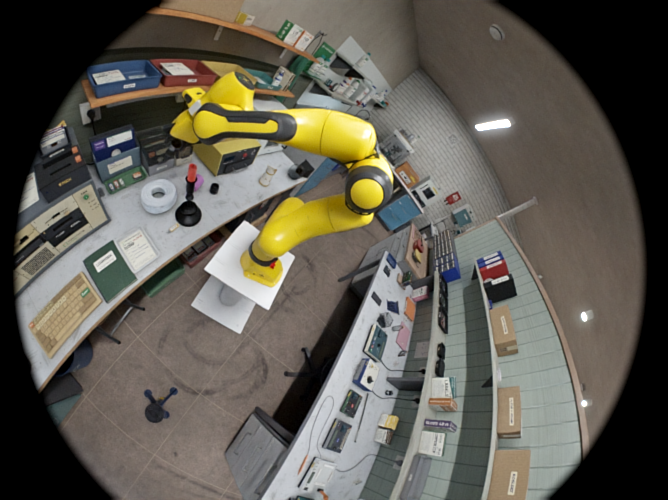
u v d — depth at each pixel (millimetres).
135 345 795
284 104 1272
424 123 2514
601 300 542
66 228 253
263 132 300
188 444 739
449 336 1205
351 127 307
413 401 973
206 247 1355
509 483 231
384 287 1480
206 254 1312
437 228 3662
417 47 1269
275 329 1538
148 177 595
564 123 378
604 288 496
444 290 1524
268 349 1429
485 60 601
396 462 679
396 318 1441
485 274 1175
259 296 796
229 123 280
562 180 683
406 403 1028
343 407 819
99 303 357
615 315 378
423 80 1983
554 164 689
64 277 274
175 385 878
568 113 308
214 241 1439
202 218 745
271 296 834
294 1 372
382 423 914
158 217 602
